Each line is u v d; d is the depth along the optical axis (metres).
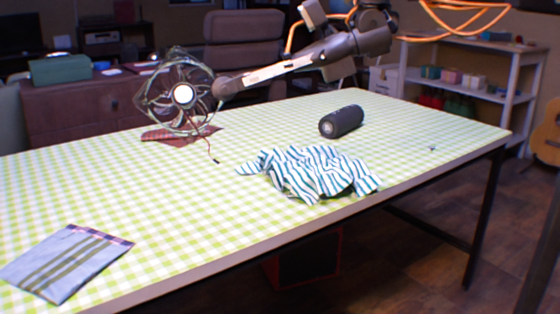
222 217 0.855
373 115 1.561
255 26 2.740
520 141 2.946
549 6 0.595
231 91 0.634
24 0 4.483
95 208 0.875
